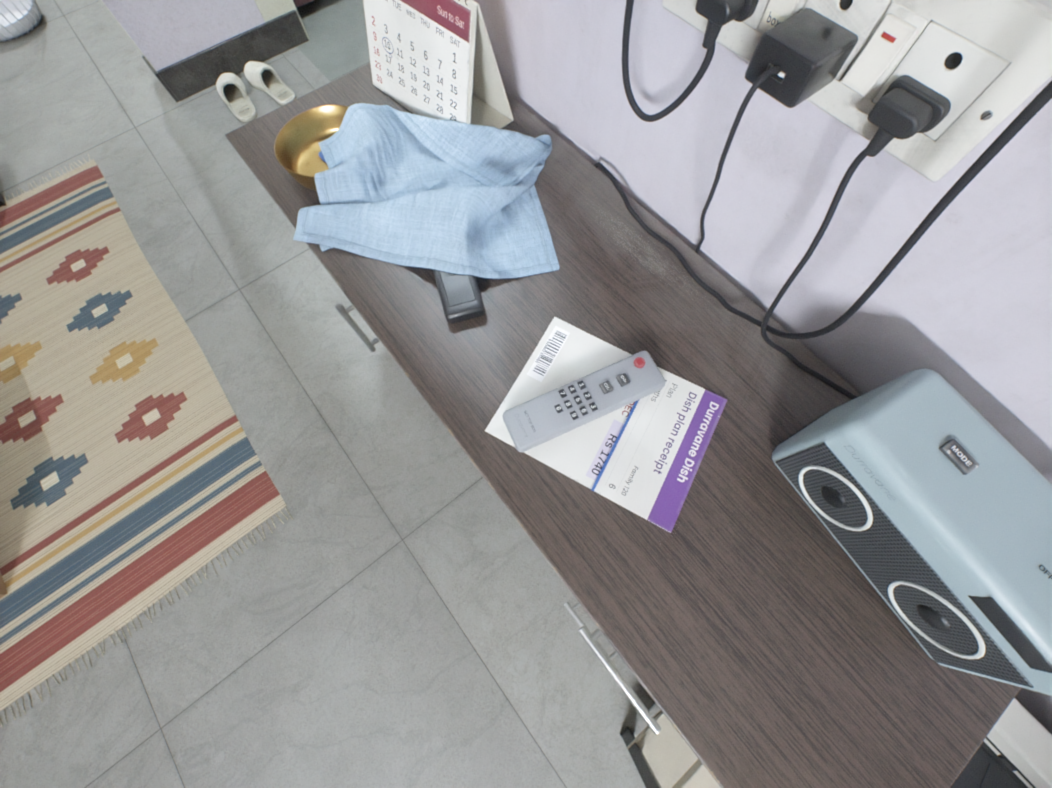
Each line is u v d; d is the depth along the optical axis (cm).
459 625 90.9
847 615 35.6
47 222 132.6
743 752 32.4
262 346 115.8
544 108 57.5
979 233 28.7
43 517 99.9
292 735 84.3
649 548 37.7
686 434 41.3
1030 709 52.0
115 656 89.7
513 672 87.6
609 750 82.7
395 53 53.6
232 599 93.4
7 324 119.3
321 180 49.6
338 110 54.3
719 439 41.2
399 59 53.7
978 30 21.3
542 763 82.1
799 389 42.9
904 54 24.0
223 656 89.5
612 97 47.0
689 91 33.7
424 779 81.5
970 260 30.0
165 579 94.8
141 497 101.3
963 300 31.8
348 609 92.3
